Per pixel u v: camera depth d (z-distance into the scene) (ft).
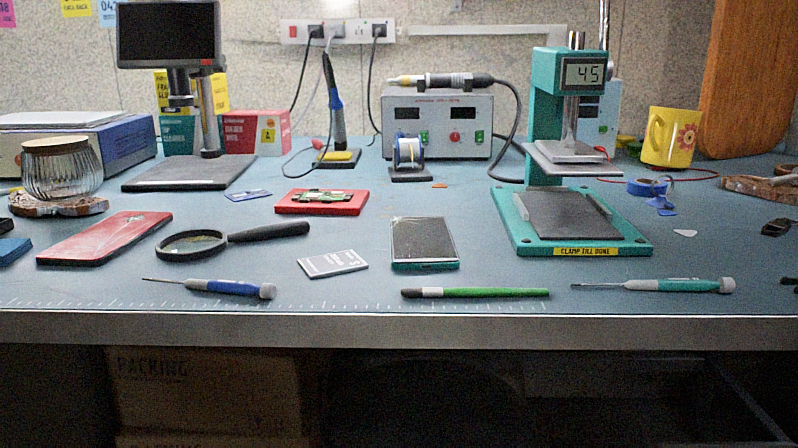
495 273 1.827
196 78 3.235
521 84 4.199
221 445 3.748
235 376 3.578
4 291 1.734
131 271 1.874
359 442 2.272
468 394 2.566
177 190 2.848
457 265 1.865
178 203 2.628
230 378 3.589
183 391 3.655
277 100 4.306
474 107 3.286
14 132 2.969
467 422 2.381
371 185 2.895
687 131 3.014
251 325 1.594
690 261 1.901
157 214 2.369
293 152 3.722
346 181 2.979
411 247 1.972
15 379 2.982
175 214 2.467
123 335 1.622
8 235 2.229
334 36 3.938
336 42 4.047
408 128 3.343
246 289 1.668
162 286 1.760
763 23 3.141
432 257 1.882
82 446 3.583
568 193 2.507
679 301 1.621
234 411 3.668
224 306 1.626
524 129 4.313
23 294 1.712
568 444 4.508
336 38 3.983
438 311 1.584
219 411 3.681
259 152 3.600
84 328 1.620
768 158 3.408
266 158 3.554
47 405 3.243
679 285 1.666
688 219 2.322
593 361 4.675
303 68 3.865
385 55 4.164
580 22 4.034
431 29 4.037
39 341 1.641
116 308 1.620
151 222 2.269
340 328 1.587
